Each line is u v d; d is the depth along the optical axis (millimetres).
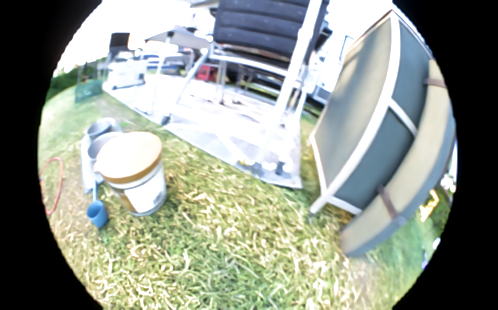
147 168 168
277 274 190
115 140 178
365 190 257
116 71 784
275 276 185
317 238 283
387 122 171
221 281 158
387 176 208
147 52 3857
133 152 177
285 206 364
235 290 148
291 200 383
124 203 164
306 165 619
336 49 1554
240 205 324
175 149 432
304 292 148
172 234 198
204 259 188
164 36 434
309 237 284
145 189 181
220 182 375
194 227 238
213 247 214
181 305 89
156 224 206
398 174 162
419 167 90
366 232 195
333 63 1736
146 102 738
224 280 158
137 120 512
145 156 182
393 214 134
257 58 578
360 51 271
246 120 901
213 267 179
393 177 180
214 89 1818
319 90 2097
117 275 66
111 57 845
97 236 95
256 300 133
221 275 166
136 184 159
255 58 582
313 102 2772
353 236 234
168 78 2223
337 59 1656
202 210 282
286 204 372
